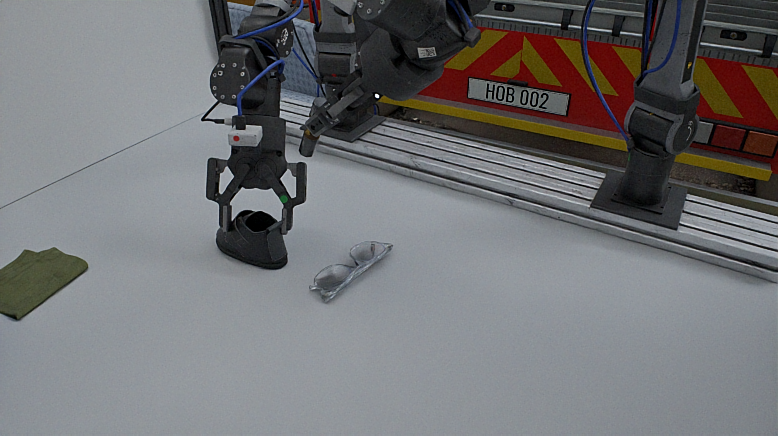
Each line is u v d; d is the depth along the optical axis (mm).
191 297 719
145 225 866
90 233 850
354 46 971
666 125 723
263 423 554
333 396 582
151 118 1140
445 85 2817
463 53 2676
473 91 2745
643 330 653
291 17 678
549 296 709
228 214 750
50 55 920
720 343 631
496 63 2617
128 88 1072
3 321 683
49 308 703
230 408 570
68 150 1000
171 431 546
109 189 967
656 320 667
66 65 950
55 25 912
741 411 550
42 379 603
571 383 589
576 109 2534
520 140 3969
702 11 640
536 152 2600
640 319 669
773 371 592
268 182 738
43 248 817
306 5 5605
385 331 662
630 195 805
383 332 660
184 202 924
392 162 996
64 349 642
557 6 2363
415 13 435
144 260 789
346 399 578
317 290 727
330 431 545
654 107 728
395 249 801
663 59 687
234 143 655
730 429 533
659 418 547
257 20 710
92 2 957
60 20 917
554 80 2516
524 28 2463
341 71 992
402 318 680
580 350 629
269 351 637
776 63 2031
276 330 666
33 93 914
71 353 636
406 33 453
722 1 2058
